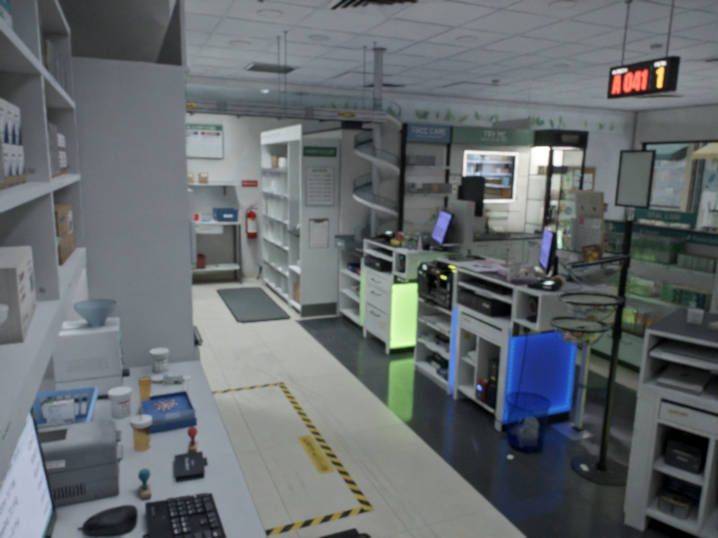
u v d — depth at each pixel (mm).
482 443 3469
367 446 3401
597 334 5077
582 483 3049
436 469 3158
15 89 1119
